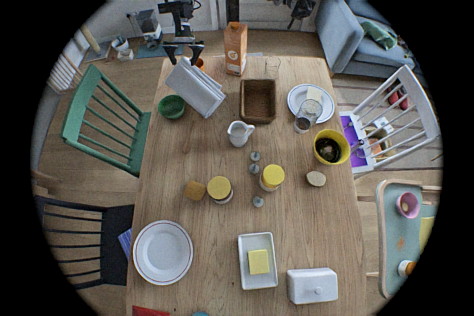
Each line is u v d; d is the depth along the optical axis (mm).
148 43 1927
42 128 1639
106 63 1897
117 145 1542
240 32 623
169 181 659
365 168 969
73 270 1186
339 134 634
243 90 743
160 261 562
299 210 618
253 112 743
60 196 1389
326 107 742
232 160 683
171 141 713
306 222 604
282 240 587
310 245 579
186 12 579
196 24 1965
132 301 523
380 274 528
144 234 581
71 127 636
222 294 535
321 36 1698
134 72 1832
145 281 546
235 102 771
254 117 675
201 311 513
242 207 625
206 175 665
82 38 1894
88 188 1414
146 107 1670
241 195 638
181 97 716
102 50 1947
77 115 670
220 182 548
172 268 554
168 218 615
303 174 661
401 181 622
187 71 677
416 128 1561
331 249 573
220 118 745
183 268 546
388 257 547
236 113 752
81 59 1958
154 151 700
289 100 748
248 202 630
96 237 1282
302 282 493
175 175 666
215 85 706
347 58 1415
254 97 768
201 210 623
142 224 608
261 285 534
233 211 620
